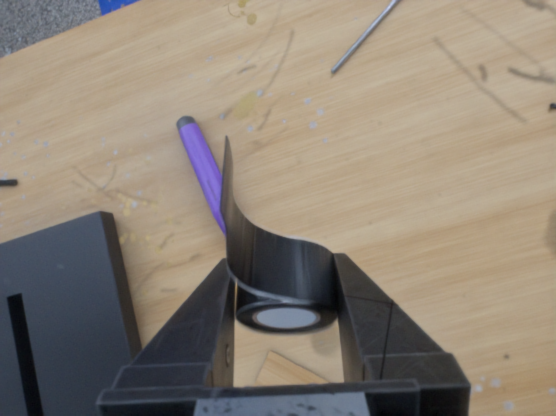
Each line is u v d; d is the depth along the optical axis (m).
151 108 0.450
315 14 0.424
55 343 0.412
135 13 0.464
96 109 0.462
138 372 0.129
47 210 0.462
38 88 0.479
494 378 0.363
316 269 0.188
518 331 0.363
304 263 0.186
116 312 0.403
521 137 0.376
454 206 0.382
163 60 0.452
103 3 0.941
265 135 0.422
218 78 0.438
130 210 0.443
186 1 0.453
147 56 0.456
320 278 0.187
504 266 0.369
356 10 0.416
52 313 0.416
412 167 0.392
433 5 0.402
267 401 0.111
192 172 0.434
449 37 0.397
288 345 0.399
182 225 0.431
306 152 0.413
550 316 0.359
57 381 0.408
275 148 0.419
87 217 0.418
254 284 0.170
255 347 0.405
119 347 0.399
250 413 0.108
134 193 0.444
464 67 0.391
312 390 0.114
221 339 0.154
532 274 0.365
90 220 0.417
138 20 0.462
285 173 0.415
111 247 0.417
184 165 0.436
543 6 0.383
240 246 0.168
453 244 0.379
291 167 0.414
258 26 0.435
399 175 0.394
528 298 0.363
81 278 0.413
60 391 0.407
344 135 0.407
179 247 0.429
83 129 0.463
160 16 0.458
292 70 0.423
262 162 0.420
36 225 0.463
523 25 0.385
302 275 0.183
